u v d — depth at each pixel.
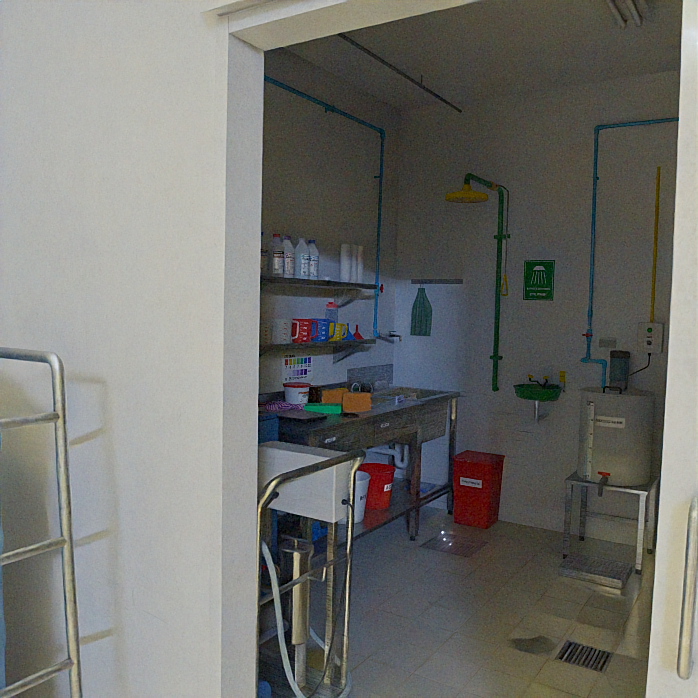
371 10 1.394
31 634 2.072
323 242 4.147
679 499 1.014
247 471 1.670
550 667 2.685
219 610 1.617
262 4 1.476
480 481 4.375
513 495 4.530
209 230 1.588
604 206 4.136
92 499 1.872
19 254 2.015
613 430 3.713
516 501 4.520
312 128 3.987
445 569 3.699
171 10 1.629
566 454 4.327
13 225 2.027
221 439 1.589
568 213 4.256
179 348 1.659
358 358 4.567
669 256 3.949
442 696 2.470
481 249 4.580
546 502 4.410
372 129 4.558
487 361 4.591
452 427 4.656
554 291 4.325
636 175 4.027
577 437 4.284
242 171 1.595
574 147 4.217
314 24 1.472
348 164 4.334
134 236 1.732
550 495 4.393
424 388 4.857
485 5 3.131
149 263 1.705
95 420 1.849
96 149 1.801
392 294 4.916
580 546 4.099
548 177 4.314
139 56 1.696
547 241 4.336
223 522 1.606
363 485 3.742
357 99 4.381
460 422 4.717
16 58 1.989
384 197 4.743
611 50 3.622
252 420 1.676
